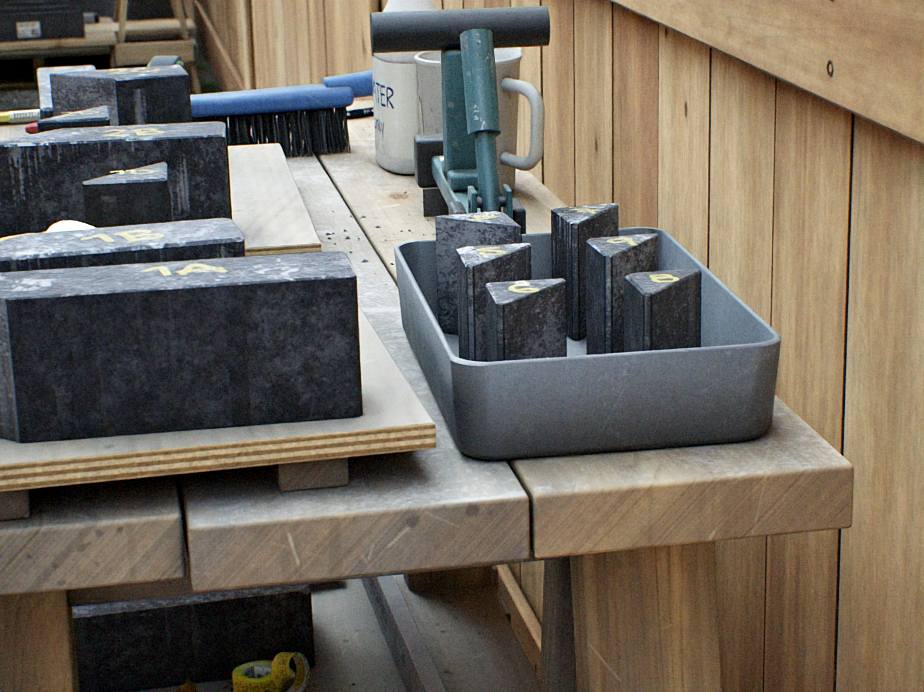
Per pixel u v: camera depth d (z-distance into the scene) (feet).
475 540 3.535
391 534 3.501
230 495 3.566
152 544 3.492
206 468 3.474
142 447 3.458
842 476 3.638
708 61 4.922
